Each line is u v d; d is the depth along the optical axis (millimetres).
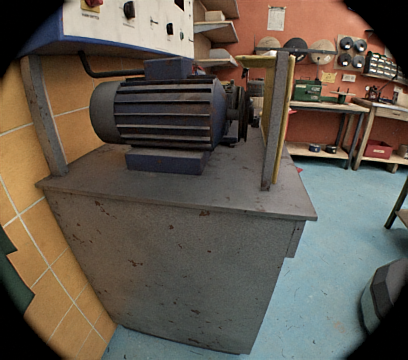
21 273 447
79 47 427
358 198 1879
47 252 537
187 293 580
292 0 2112
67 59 538
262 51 2343
